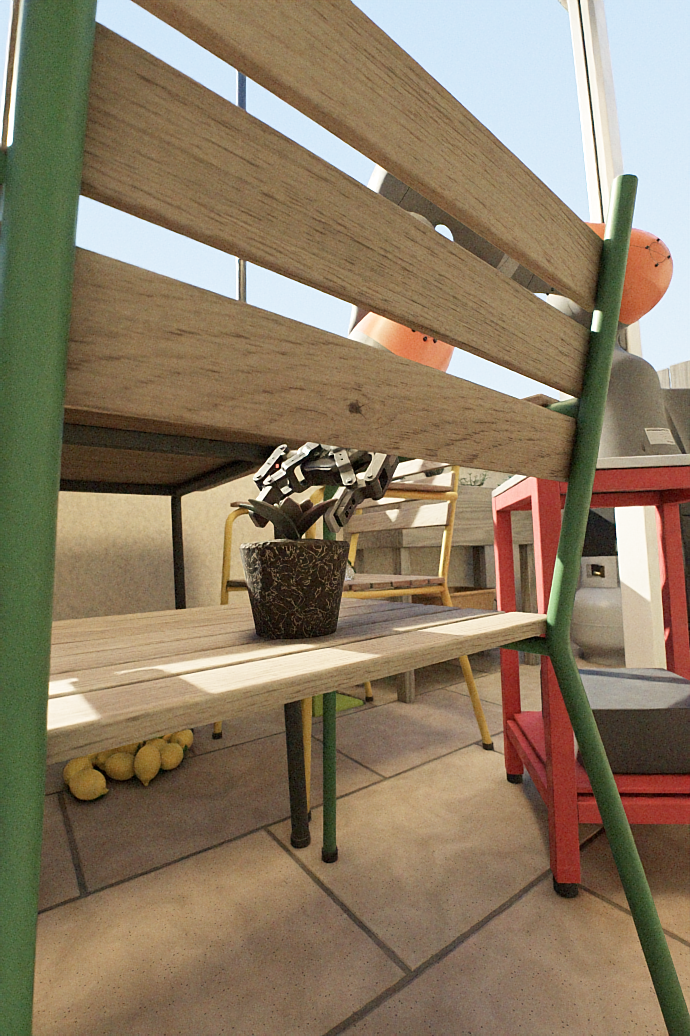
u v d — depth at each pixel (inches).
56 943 23.71
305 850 31.34
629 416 31.07
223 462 40.14
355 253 9.96
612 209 16.26
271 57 8.19
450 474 48.70
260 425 9.15
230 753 47.35
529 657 79.35
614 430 31.11
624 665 76.68
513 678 40.00
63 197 6.02
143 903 26.61
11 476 6.12
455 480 48.94
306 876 28.74
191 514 60.47
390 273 10.65
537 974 21.31
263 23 8.01
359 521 60.56
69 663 12.28
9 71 6.03
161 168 7.37
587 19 62.58
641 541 56.47
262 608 15.29
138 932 24.46
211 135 7.76
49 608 6.75
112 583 54.38
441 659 13.77
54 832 33.82
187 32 7.60
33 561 6.39
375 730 52.52
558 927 24.03
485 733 46.39
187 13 7.28
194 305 8.02
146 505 57.31
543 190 13.92
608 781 16.46
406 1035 18.72
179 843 32.38
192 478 47.89
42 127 5.73
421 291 11.34
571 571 17.20
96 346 7.18
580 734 16.91
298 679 10.58
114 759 41.76
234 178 8.12
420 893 26.97
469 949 22.91
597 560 79.36
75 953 23.08
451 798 37.48
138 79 6.96
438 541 66.25
